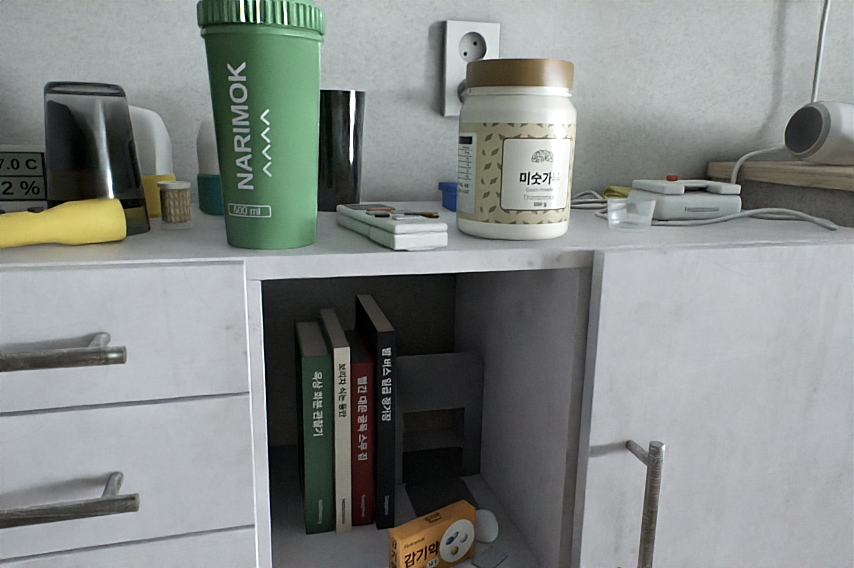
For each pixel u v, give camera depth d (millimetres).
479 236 579
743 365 591
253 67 469
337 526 699
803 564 667
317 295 905
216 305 464
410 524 625
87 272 438
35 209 485
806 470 639
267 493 530
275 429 935
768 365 598
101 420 463
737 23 964
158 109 802
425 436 924
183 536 500
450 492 781
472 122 561
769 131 1020
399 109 873
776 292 581
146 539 497
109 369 456
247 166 489
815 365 611
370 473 705
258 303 492
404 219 533
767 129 1018
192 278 455
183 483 489
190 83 804
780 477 633
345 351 655
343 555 667
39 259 458
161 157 662
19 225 475
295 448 884
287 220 506
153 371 464
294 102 486
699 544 628
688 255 550
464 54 876
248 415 489
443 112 880
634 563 614
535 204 557
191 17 788
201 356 470
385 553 671
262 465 523
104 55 775
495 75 544
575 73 921
